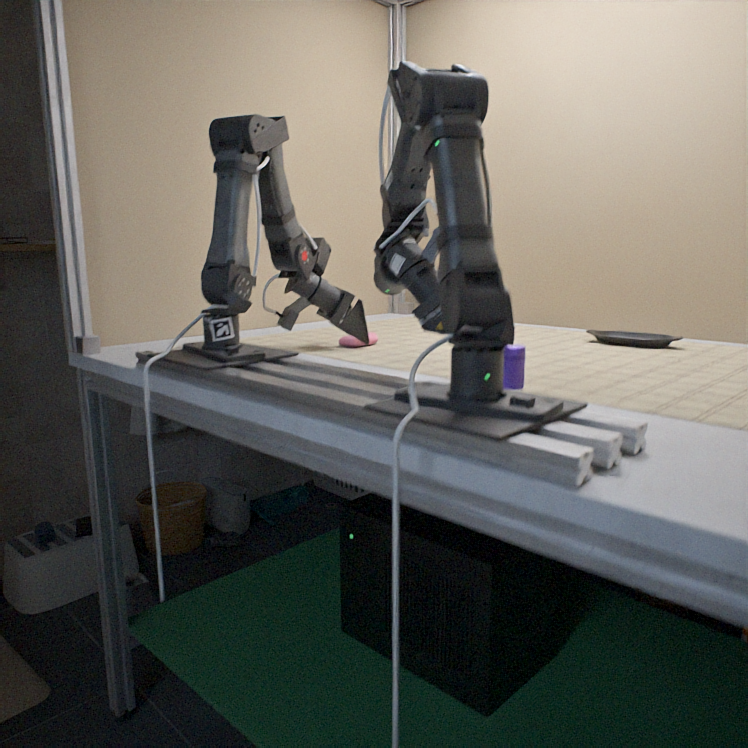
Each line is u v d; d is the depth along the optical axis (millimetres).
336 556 1854
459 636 1237
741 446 710
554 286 1708
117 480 2426
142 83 1422
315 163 1795
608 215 1579
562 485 600
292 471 3014
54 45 1258
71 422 2279
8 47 1989
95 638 1869
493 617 1184
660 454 685
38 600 1999
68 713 1570
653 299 1534
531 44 1654
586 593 1650
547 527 620
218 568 2267
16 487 2182
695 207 1440
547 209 1690
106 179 1394
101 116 1369
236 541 2420
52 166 1299
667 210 1482
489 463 661
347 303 1341
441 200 759
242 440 973
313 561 1826
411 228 1012
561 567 1360
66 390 2252
